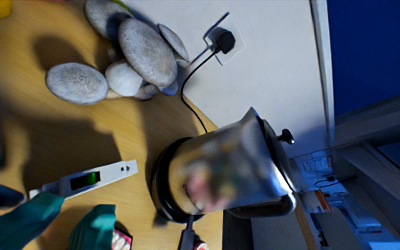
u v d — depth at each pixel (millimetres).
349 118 503
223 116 443
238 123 157
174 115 287
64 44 155
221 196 133
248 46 276
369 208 602
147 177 176
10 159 88
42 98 119
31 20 133
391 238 1827
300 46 268
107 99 174
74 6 188
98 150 142
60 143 118
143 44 130
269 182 111
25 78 113
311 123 440
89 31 194
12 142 92
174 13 240
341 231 665
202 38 270
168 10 237
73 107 138
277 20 238
